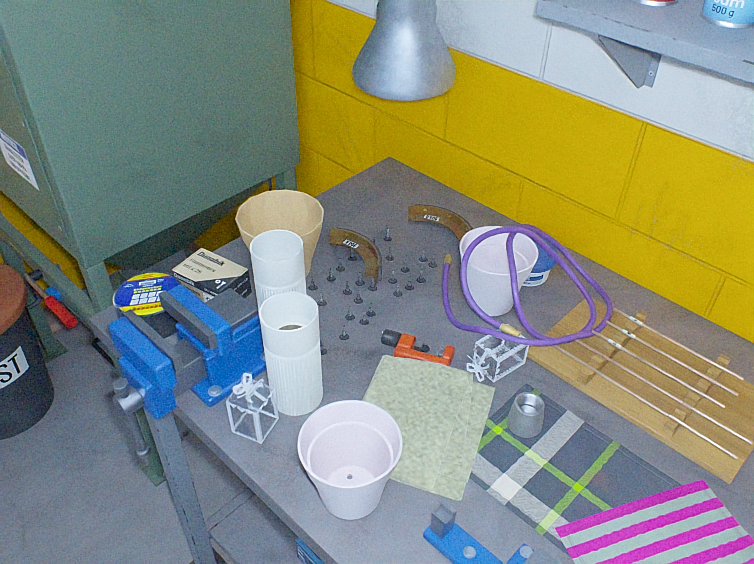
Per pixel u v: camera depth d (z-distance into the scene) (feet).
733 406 3.420
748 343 3.798
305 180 6.193
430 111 4.701
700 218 3.676
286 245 3.606
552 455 3.237
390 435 2.935
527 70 4.000
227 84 4.923
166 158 4.846
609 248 4.188
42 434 6.863
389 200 4.784
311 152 5.921
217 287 3.824
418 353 3.618
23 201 5.146
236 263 4.261
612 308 3.892
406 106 4.841
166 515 6.223
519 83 4.082
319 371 3.328
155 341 3.107
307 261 4.036
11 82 3.985
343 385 3.545
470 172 4.707
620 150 3.820
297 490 3.090
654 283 4.078
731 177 3.454
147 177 4.807
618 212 4.021
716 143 3.426
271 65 5.130
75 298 5.502
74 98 4.158
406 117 4.894
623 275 4.210
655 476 3.159
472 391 3.491
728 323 3.856
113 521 6.174
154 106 4.580
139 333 3.154
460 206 4.740
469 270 3.721
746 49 2.548
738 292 3.724
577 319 3.868
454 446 3.232
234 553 5.302
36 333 7.461
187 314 3.239
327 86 5.349
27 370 6.583
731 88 3.253
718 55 2.532
